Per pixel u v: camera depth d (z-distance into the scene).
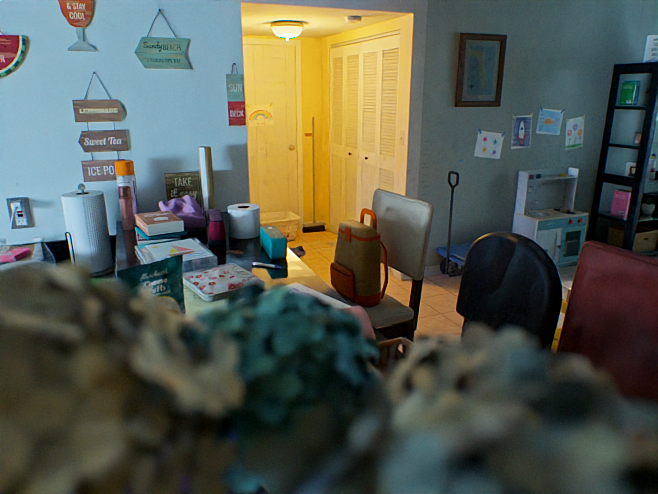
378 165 4.513
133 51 1.826
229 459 0.180
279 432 0.209
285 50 5.271
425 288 4.114
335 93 5.270
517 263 1.347
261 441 0.115
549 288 1.247
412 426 0.113
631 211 4.540
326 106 5.443
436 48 3.844
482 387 0.127
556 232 4.429
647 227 4.911
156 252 1.442
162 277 0.951
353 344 0.253
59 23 1.719
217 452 0.177
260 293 0.281
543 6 4.109
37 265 0.751
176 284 0.971
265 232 1.557
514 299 1.355
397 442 0.107
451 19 3.827
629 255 1.108
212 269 1.346
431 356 0.229
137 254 1.550
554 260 4.514
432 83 3.912
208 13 1.887
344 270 1.900
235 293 0.266
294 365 0.224
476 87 4.059
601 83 4.565
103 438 0.127
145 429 0.147
